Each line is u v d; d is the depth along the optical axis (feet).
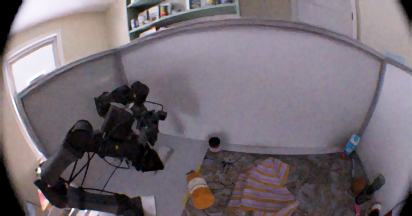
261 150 2.164
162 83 2.118
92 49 3.640
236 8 2.095
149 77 2.129
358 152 1.301
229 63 1.655
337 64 1.127
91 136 0.576
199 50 1.665
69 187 0.451
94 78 1.591
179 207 1.343
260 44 1.409
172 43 1.699
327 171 1.363
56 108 0.859
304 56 1.288
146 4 2.855
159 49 1.798
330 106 1.456
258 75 1.626
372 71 0.807
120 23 3.751
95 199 0.635
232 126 2.181
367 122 1.135
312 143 1.891
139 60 1.997
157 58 1.890
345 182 1.004
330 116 1.528
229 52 1.577
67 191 0.395
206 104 2.094
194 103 2.149
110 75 1.955
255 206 1.232
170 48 1.749
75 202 0.401
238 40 1.463
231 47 1.535
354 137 1.286
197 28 1.475
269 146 2.196
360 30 1.433
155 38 1.712
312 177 1.392
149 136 1.032
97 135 0.617
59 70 0.820
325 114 1.550
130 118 0.811
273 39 1.324
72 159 0.456
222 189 1.577
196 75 1.876
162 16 2.581
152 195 1.480
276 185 1.422
